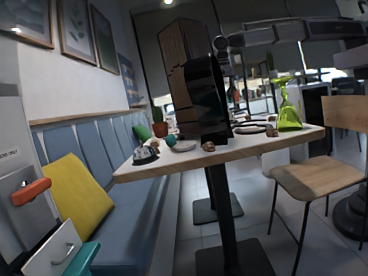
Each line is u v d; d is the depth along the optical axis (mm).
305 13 2642
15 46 652
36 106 804
